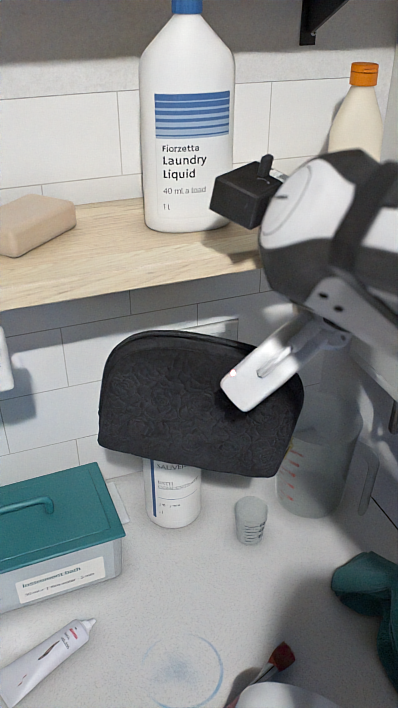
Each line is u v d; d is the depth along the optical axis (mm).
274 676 742
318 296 368
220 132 641
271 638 784
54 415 919
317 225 335
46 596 823
